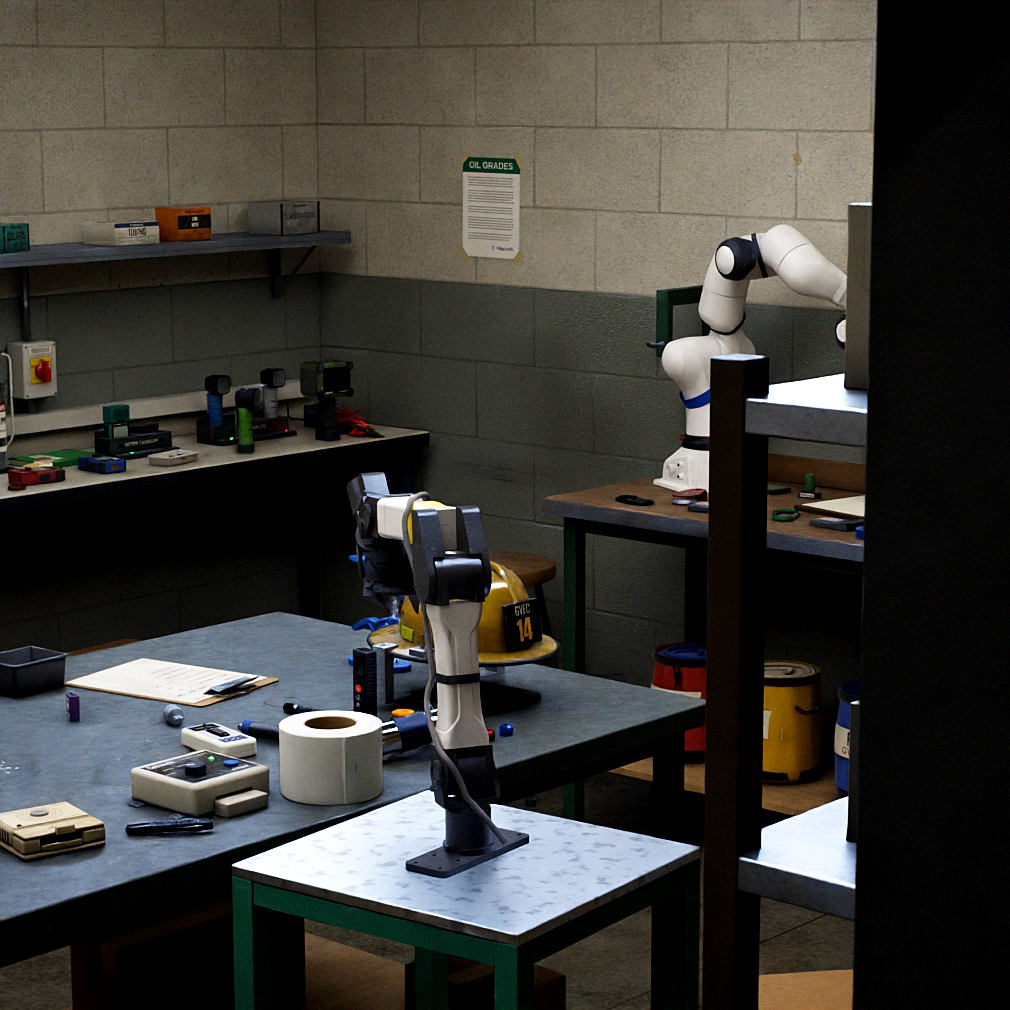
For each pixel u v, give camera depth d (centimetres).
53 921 321.3
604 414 674.6
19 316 662.2
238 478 666.4
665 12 642.2
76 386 679.3
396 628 429.9
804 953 544.0
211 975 443.1
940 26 137.5
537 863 329.6
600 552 682.3
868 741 147.4
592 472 680.3
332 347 743.6
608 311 668.7
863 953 149.7
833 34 608.4
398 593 366.0
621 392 669.5
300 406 740.1
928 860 145.6
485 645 411.8
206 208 681.3
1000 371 137.9
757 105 626.6
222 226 711.8
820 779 607.6
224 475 656.3
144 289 693.2
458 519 333.2
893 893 147.6
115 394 689.9
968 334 139.0
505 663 408.6
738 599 198.0
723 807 202.0
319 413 696.0
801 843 205.3
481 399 704.8
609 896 318.7
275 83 720.5
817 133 615.7
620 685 435.3
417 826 346.0
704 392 614.9
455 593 329.2
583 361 677.1
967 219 138.0
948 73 137.6
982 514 139.9
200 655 458.8
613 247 664.6
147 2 681.9
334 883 321.6
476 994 426.5
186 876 337.8
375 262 726.0
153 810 361.7
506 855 333.0
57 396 674.9
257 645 466.7
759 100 626.0
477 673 330.3
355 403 739.8
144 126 686.5
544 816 350.6
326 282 741.2
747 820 202.2
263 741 399.1
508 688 428.4
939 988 146.3
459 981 431.0
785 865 199.5
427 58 701.1
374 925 316.2
